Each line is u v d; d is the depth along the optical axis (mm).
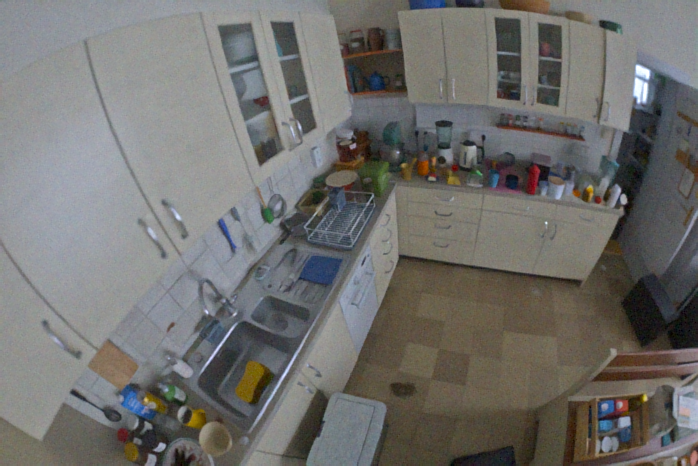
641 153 1465
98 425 470
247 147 876
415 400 1422
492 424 1143
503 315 1761
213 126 719
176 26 482
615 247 1854
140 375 749
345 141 2041
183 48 534
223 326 1084
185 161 650
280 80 961
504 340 1593
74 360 327
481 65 1326
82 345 360
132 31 369
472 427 1171
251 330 1160
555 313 1611
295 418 947
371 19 1652
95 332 403
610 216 1231
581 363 1203
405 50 1475
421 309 2000
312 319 1075
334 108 1413
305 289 1236
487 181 1720
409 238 2239
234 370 1070
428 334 1806
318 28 1115
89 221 399
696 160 563
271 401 791
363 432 894
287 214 1687
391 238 2029
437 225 2025
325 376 1195
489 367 1468
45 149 260
